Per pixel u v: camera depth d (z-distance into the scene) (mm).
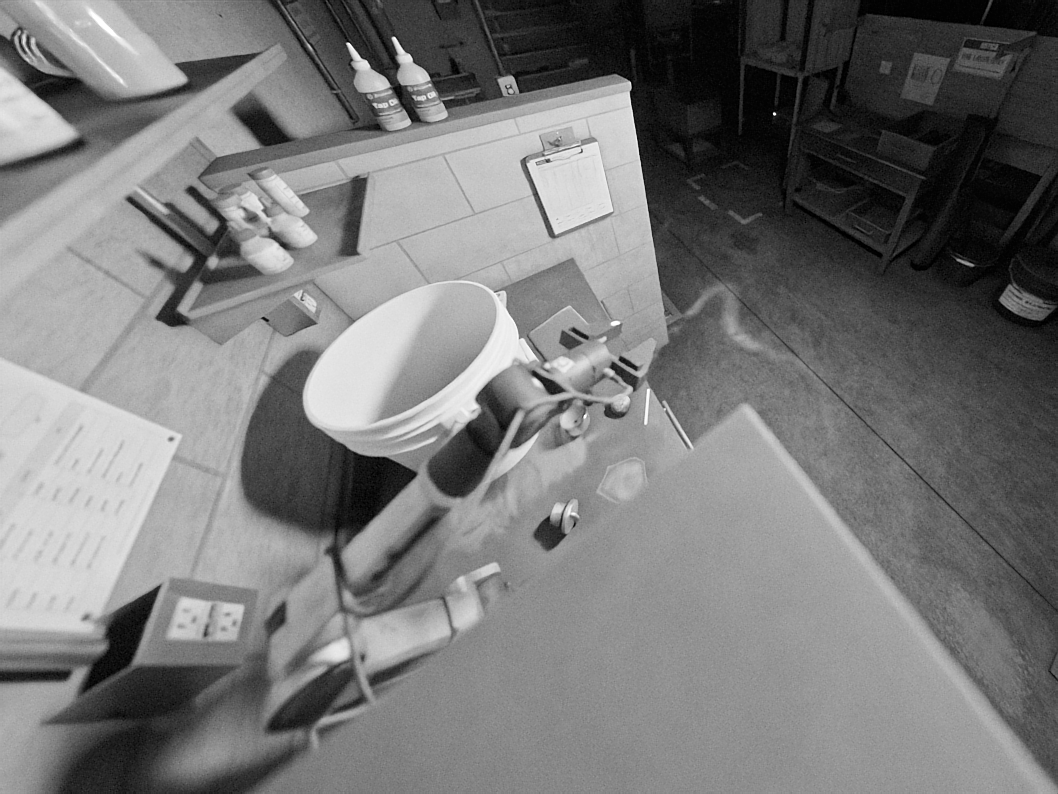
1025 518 1363
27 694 295
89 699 308
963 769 150
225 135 824
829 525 214
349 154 811
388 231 940
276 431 620
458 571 653
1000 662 1095
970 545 1308
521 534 691
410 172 903
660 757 155
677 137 4209
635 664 175
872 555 1297
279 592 331
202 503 470
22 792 276
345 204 746
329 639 309
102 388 425
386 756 157
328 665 299
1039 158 1954
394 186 898
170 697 355
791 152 2819
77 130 356
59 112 407
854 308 2176
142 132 311
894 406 1709
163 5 817
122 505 397
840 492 1449
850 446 1580
